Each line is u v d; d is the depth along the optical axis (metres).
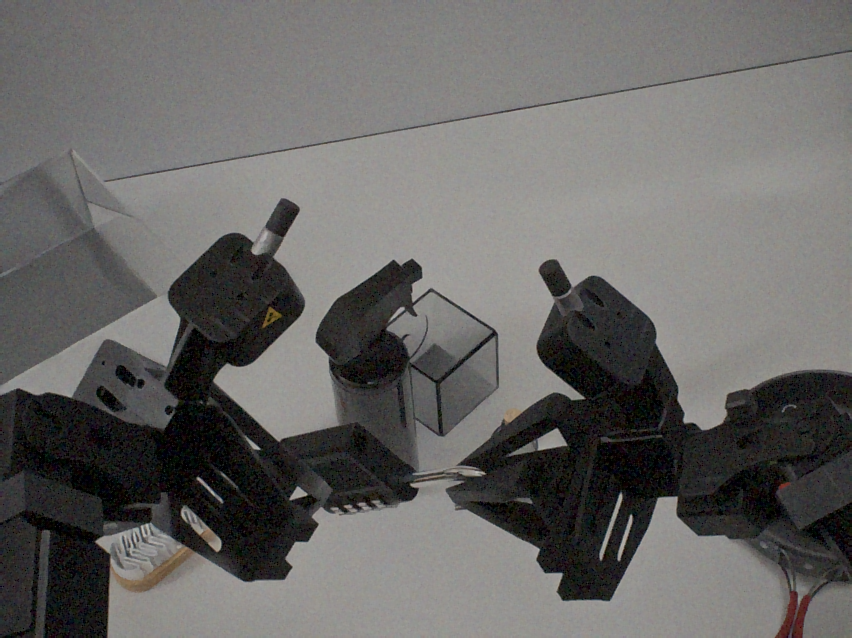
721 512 0.680
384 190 1.453
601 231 1.400
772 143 1.473
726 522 0.687
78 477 0.620
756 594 1.127
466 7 1.415
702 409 1.250
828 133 1.479
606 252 1.381
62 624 0.532
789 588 1.116
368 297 1.050
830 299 1.328
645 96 1.531
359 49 1.425
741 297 1.335
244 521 0.683
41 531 0.541
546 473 0.736
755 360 1.284
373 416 1.106
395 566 1.159
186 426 0.654
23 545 0.539
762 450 0.668
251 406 1.276
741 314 1.321
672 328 1.313
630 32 1.481
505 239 1.399
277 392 1.285
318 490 0.721
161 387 0.647
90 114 1.415
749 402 0.675
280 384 1.291
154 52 1.377
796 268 1.356
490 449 0.787
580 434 0.760
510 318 1.331
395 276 1.055
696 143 1.478
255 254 0.648
